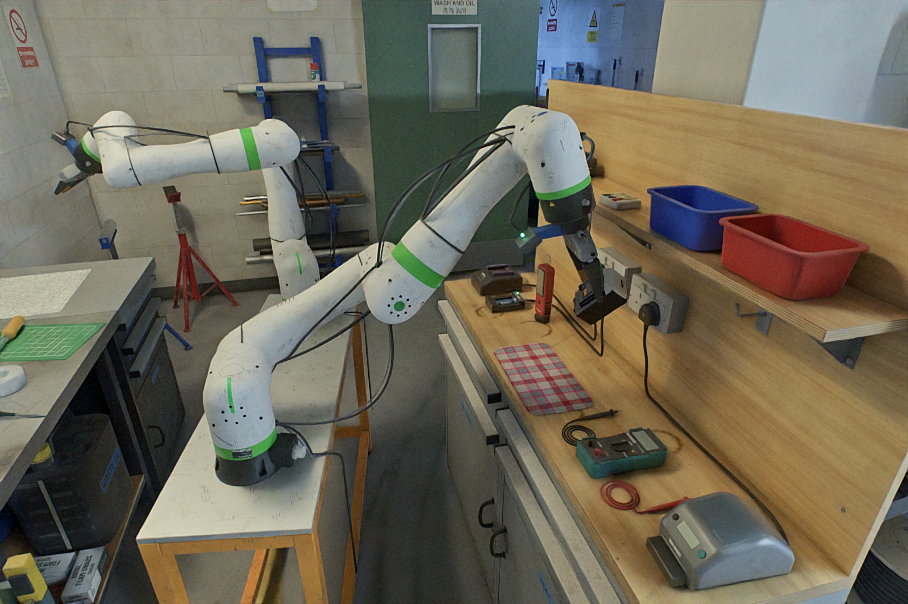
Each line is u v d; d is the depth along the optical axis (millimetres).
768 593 828
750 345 997
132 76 3276
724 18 1019
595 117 1443
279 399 1471
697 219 895
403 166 3815
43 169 2905
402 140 3737
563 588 1026
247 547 1093
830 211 811
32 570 1021
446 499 2178
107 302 1870
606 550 905
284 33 3375
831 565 872
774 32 957
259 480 1191
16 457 1171
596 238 1511
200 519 1102
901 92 1185
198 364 3107
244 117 3519
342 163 3793
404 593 1808
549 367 1401
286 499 1148
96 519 1683
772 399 960
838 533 860
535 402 1266
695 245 916
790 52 981
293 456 1212
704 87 1090
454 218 1077
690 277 1140
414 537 2012
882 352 758
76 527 1668
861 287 777
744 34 978
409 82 3589
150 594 1811
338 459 2391
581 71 5287
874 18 994
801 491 921
